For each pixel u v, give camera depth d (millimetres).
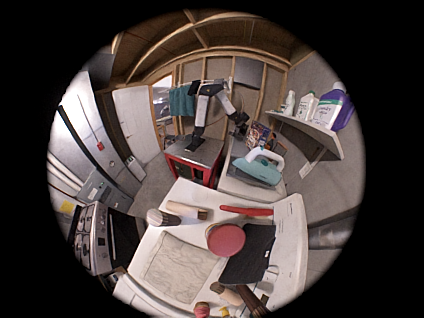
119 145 762
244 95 569
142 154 1369
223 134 1055
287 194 302
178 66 317
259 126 307
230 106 323
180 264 80
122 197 600
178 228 204
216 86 214
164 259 80
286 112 216
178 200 290
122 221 259
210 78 503
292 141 317
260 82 287
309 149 132
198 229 212
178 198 297
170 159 513
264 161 265
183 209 227
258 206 274
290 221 99
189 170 1195
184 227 211
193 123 1170
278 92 269
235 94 608
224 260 99
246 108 700
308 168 142
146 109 923
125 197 668
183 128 1271
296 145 269
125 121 608
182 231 198
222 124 1022
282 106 249
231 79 408
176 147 488
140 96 574
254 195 334
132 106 566
